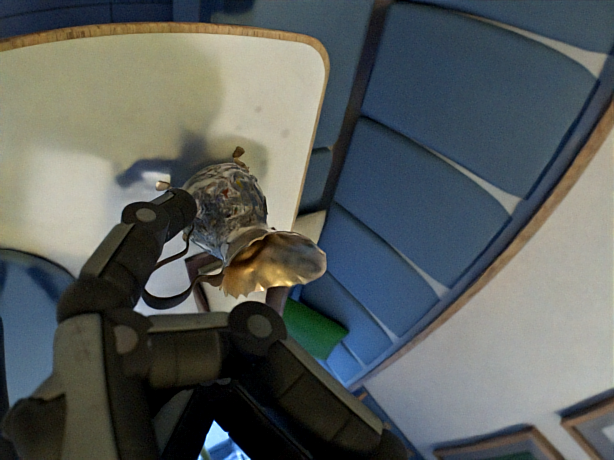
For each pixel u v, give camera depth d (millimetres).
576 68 258
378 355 895
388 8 469
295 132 224
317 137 643
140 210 77
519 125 367
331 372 1239
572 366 382
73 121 116
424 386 806
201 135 174
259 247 182
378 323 851
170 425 61
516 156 389
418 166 562
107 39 102
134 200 172
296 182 269
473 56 384
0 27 349
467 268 537
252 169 223
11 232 122
